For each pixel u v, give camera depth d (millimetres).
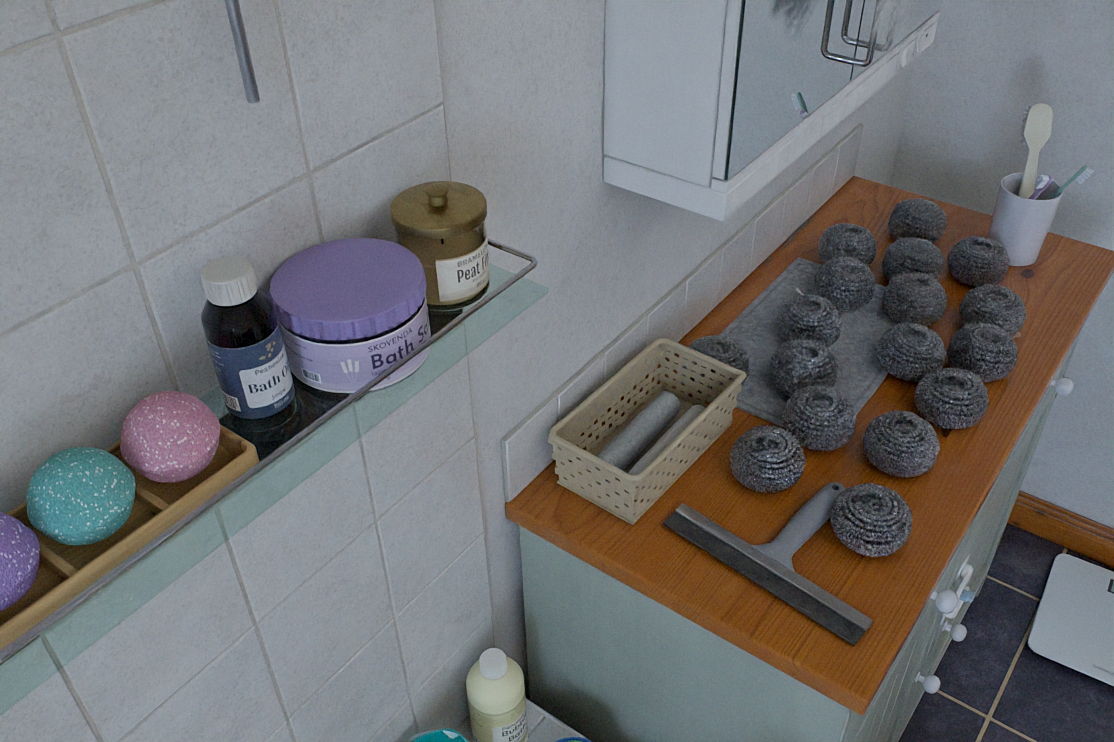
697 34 952
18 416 628
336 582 972
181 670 838
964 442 1277
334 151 761
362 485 948
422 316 739
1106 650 2013
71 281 623
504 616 1335
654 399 1303
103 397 674
